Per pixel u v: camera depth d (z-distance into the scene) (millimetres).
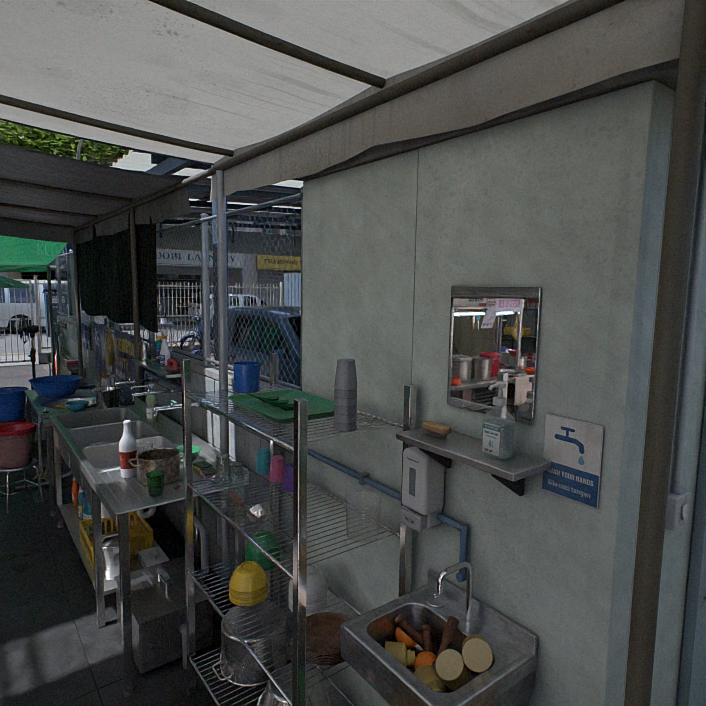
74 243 6071
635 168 1121
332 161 1914
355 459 2001
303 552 1463
